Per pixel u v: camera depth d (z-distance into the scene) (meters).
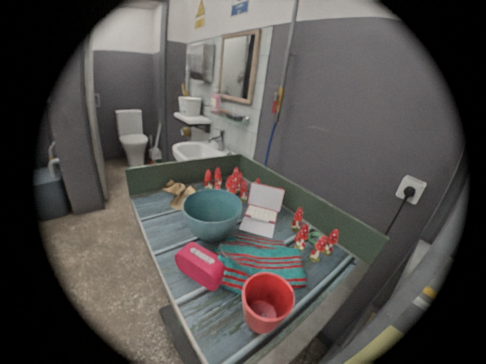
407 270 0.466
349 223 0.630
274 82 1.017
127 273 1.304
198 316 0.394
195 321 0.383
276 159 1.114
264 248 0.570
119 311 1.050
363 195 0.766
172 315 1.065
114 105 2.670
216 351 0.336
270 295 0.431
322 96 0.824
